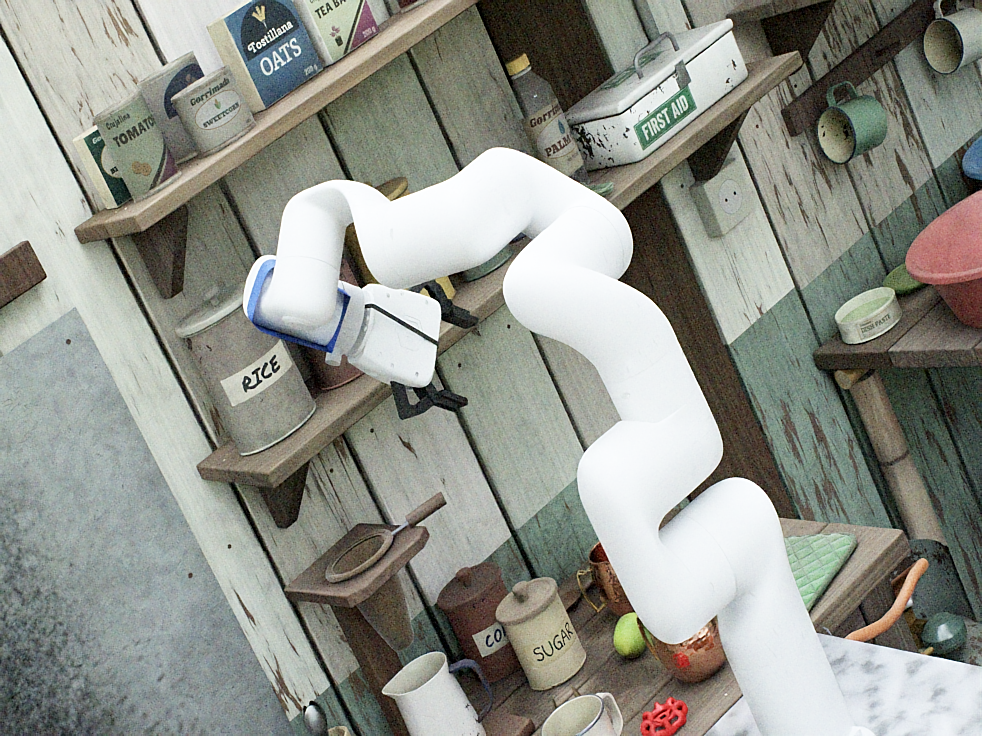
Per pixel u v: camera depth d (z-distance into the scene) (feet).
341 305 6.725
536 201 6.026
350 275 7.658
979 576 10.425
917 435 10.168
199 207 7.831
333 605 7.758
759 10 9.184
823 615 7.302
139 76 7.687
